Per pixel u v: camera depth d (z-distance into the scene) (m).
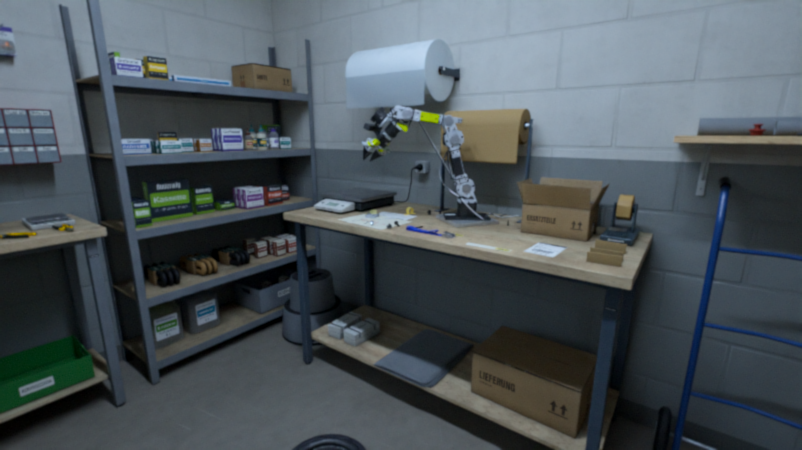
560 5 1.688
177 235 2.467
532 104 1.833
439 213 2.021
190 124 2.436
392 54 1.902
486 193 2.057
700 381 1.638
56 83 1.908
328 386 2.077
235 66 2.465
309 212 2.061
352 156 2.571
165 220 2.138
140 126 2.220
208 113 2.516
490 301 2.162
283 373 2.189
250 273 2.470
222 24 2.508
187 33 2.350
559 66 1.737
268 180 2.943
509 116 1.747
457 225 1.735
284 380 2.127
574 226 1.526
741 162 1.433
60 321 2.051
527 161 1.785
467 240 1.531
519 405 1.624
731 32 1.385
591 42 1.645
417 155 2.268
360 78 2.018
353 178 2.602
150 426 1.794
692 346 1.451
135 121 2.197
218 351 2.407
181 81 2.041
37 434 1.745
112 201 2.162
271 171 2.952
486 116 1.812
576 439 1.497
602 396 1.289
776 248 1.420
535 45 1.778
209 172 2.574
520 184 1.650
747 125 1.350
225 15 2.516
